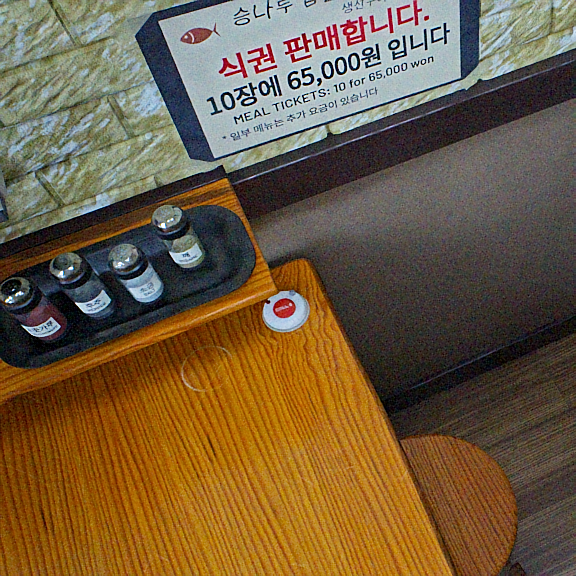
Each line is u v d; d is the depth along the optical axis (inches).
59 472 42.07
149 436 43.05
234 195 40.51
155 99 36.48
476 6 40.55
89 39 32.84
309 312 46.61
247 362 45.11
